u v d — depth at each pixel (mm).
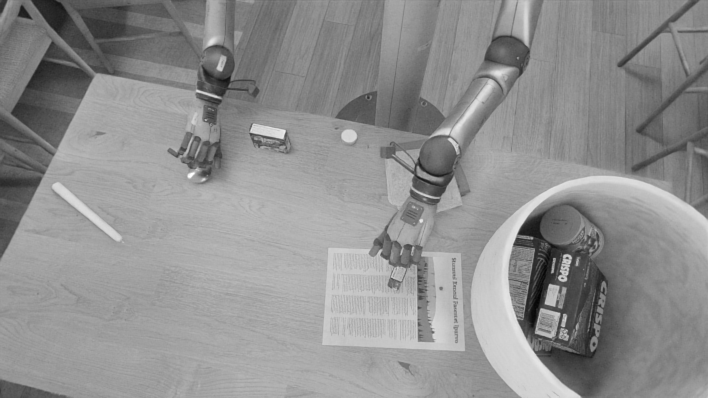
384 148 912
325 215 1103
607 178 772
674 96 1876
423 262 1061
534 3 954
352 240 1080
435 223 1096
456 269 1056
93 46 2026
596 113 2126
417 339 999
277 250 1071
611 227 923
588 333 891
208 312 1019
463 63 2226
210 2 1083
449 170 854
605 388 886
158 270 1054
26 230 1088
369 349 992
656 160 1887
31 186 1982
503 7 984
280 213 1105
